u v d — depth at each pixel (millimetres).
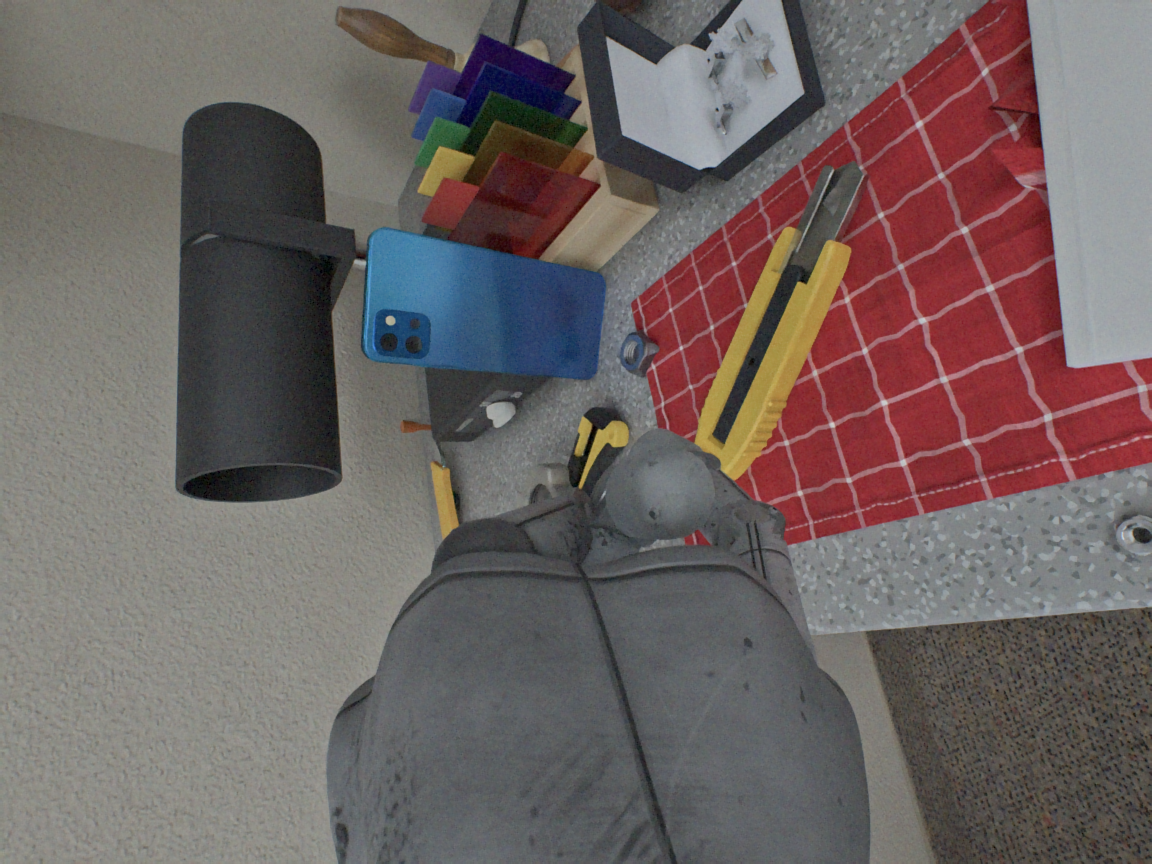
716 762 75
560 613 86
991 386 221
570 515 138
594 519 144
